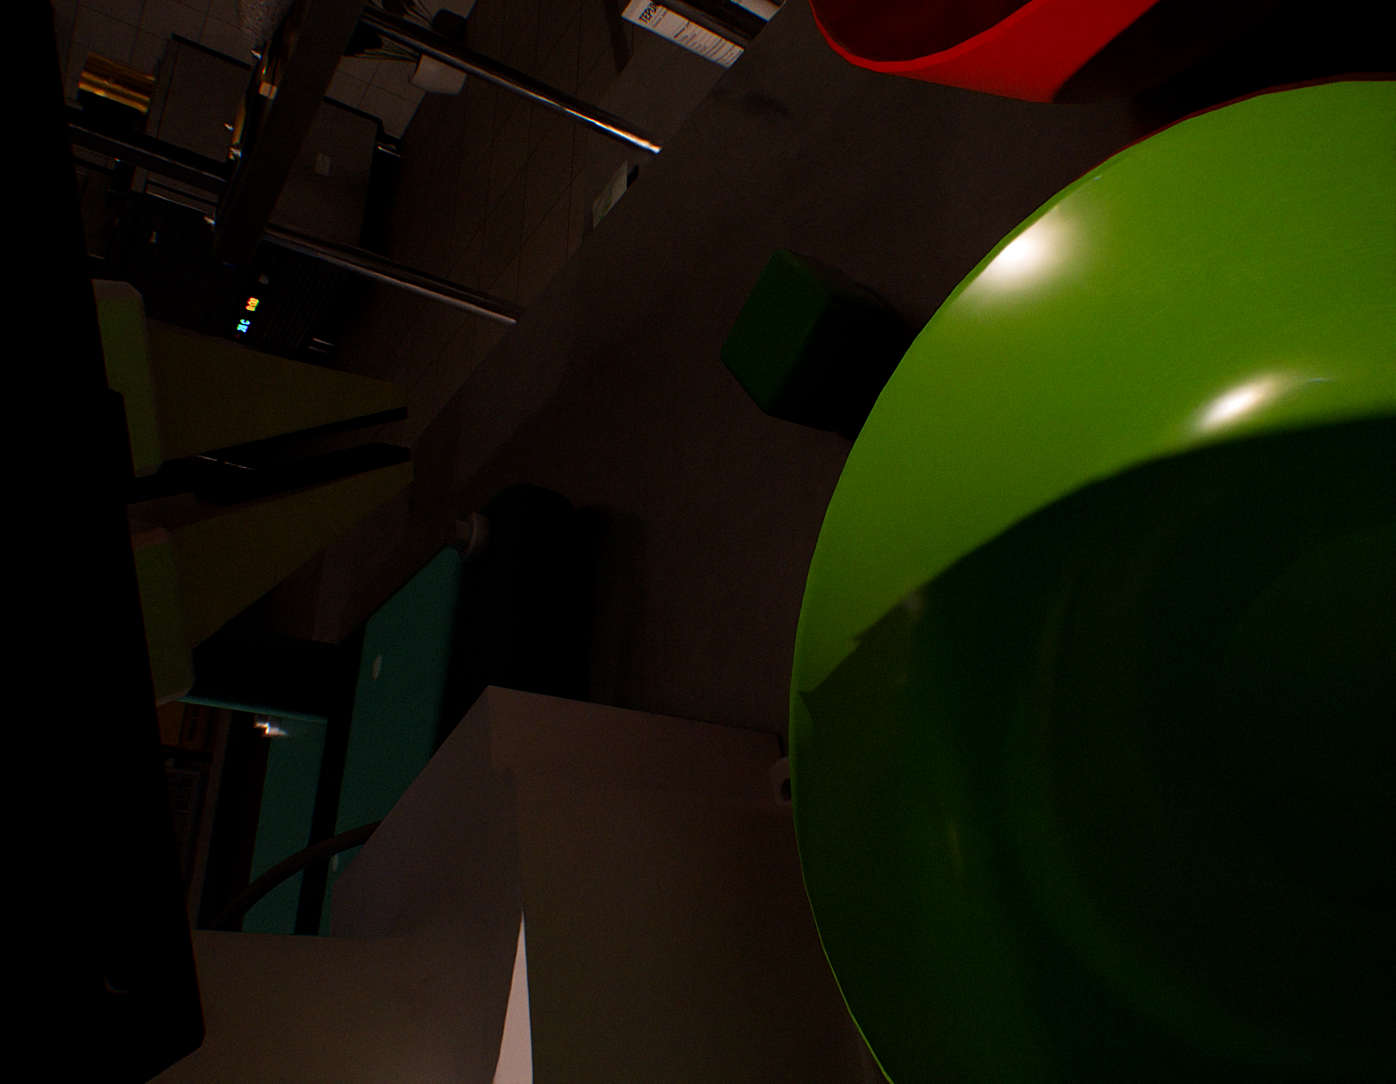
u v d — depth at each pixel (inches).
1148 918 6.62
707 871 9.19
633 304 16.30
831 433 11.46
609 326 16.87
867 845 6.69
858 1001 5.95
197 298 179.48
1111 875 6.84
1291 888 6.25
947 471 7.09
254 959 8.20
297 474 6.35
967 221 10.37
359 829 11.65
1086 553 7.35
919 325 10.64
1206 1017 6.09
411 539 23.18
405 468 6.97
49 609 4.26
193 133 164.32
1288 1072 5.64
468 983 8.52
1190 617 7.06
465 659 15.52
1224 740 6.79
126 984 4.73
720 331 13.91
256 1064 7.48
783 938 9.20
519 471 18.76
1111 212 5.92
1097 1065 5.82
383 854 11.01
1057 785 7.19
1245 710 6.72
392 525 24.62
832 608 7.09
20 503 4.04
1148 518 7.19
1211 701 6.91
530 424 18.79
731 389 13.38
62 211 4.05
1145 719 7.11
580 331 17.81
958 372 6.78
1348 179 5.15
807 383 10.81
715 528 13.00
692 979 8.53
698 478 13.59
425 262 156.62
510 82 84.14
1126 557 7.28
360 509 6.69
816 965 9.21
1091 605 7.37
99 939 4.67
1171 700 7.05
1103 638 7.34
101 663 4.47
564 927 8.23
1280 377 6.49
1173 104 8.61
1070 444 7.09
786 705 11.12
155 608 5.49
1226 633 6.92
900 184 11.38
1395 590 6.14
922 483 7.10
